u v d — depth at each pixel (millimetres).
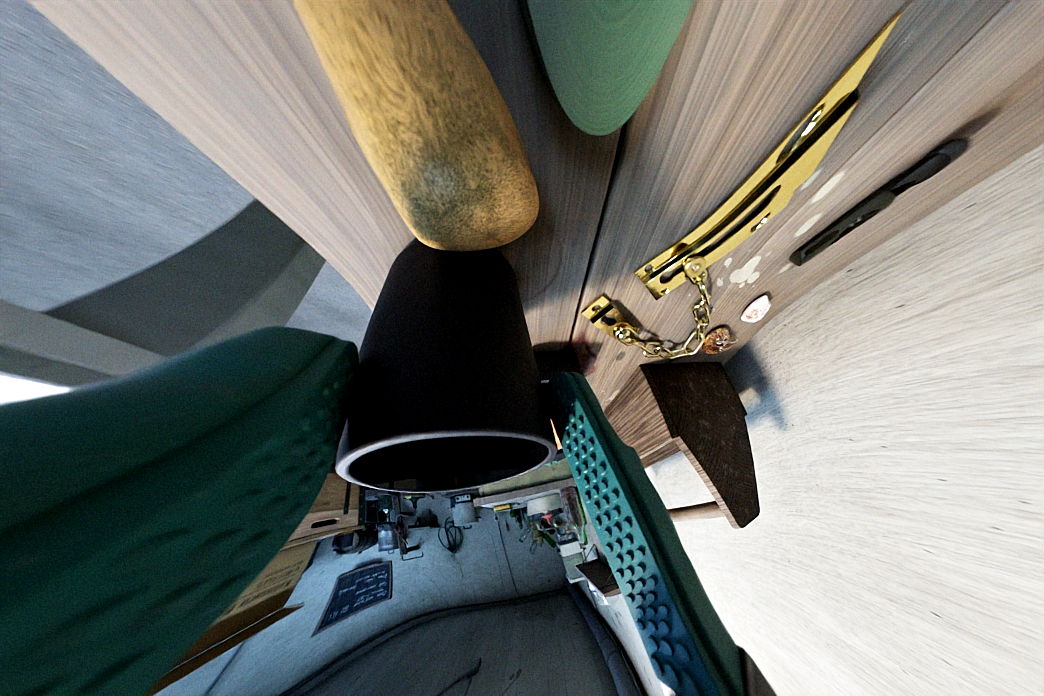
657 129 69
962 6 82
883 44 79
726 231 107
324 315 694
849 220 120
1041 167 146
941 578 183
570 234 100
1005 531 163
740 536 331
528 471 103
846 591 222
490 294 72
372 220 69
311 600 2300
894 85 88
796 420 227
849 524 205
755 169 87
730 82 69
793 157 87
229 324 186
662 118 67
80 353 144
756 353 270
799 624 266
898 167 114
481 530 3080
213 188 485
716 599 389
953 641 191
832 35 72
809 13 68
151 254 565
